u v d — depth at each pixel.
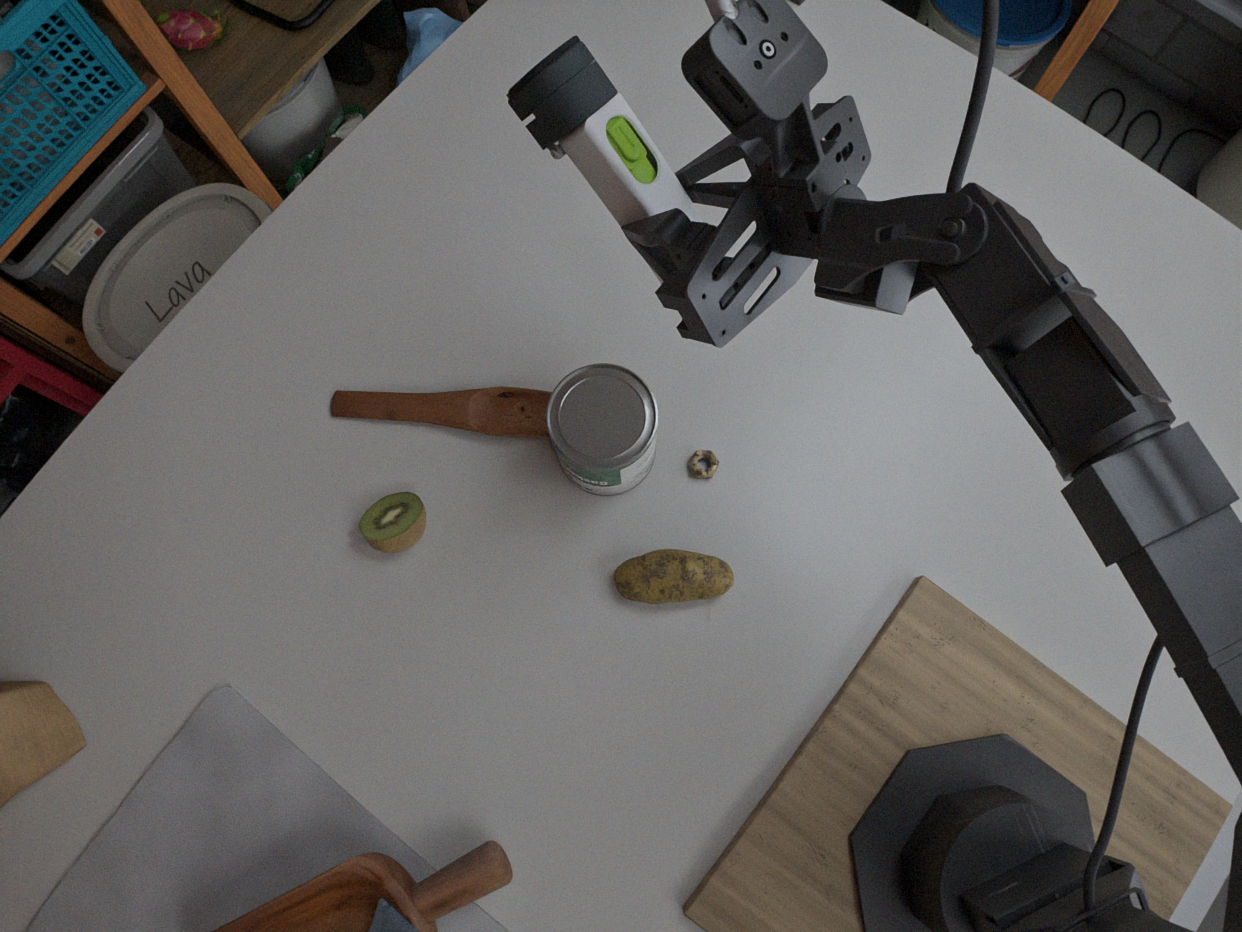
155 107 1.696
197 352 0.748
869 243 0.328
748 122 0.316
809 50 0.314
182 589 0.691
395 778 0.649
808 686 0.663
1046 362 0.288
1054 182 0.780
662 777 0.646
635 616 0.680
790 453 0.713
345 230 0.778
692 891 0.624
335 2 1.391
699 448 0.716
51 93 0.990
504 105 0.811
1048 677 0.642
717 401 0.726
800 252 0.382
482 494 0.708
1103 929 0.407
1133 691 0.654
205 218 1.250
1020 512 0.696
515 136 0.801
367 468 0.716
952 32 1.588
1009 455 0.709
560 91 0.411
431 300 0.756
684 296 0.365
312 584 0.691
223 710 0.661
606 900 0.623
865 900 0.594
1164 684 0.655
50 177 1.065
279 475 0.716
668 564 0.658
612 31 0.833
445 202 0.783
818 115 0.383
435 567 0.693
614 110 0.427
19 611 0.688
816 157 0.338
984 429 0.716
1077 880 0.475
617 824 0.638
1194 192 1.669
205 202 1.258
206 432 0.728
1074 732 0.630
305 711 0.664
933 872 0.544
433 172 0.792
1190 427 0.269
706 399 0.727
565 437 0.624
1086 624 0.670
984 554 0.687
